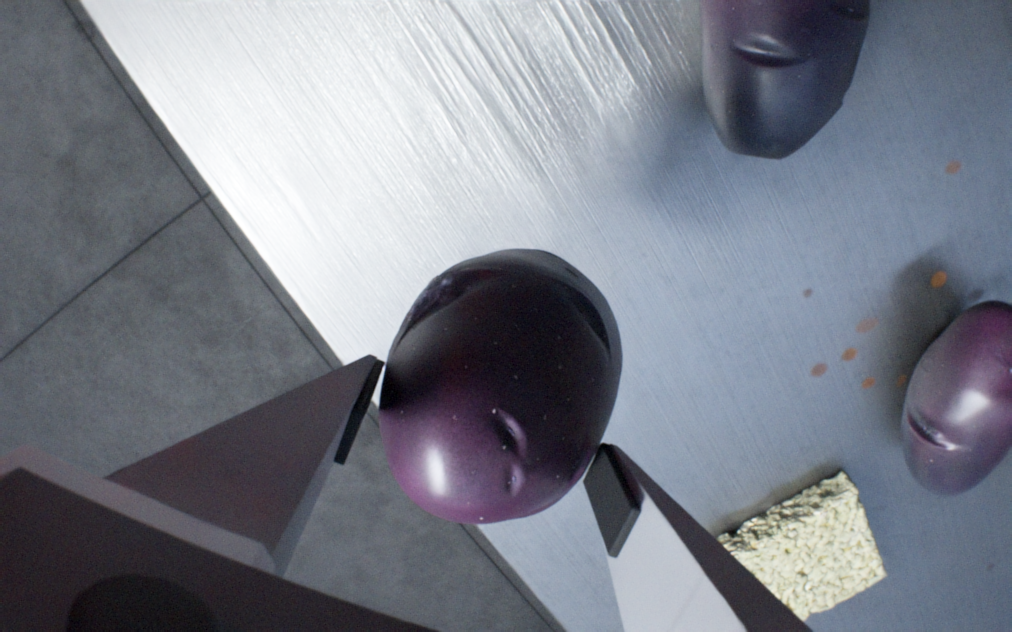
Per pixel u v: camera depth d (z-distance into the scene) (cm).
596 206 25.5
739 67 19.5
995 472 31.9
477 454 11.8
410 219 25.2
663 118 24.4
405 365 13.0
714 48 20.2
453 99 23.7
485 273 14.4
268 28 22.3
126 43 22.1
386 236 25.4
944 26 23.4
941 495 27.3
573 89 23.8
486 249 25.8
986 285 27.7
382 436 13.5
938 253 27.0
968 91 24.4
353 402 11.0
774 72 19.0
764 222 26.1
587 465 14.3
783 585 31.1
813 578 31.1
